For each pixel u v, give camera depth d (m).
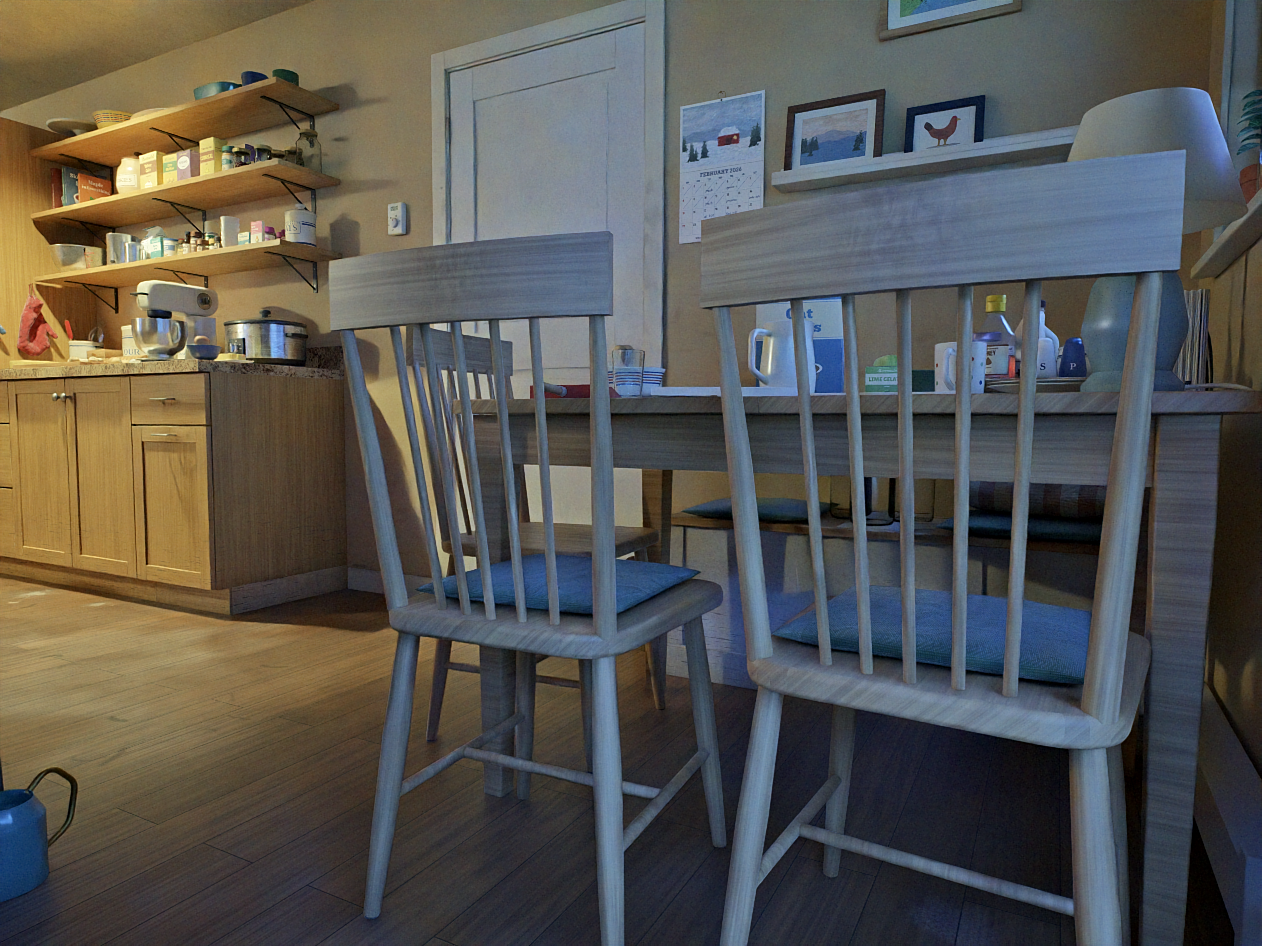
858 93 2.270
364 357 3.265
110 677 2.197
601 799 0.982
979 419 1.082
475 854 1.308
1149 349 0.636
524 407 1.379
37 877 1.210
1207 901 1.189
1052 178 0.643
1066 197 0.640
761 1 2.404
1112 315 1.027
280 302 3.486
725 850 1.324
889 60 2.241
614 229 2.699
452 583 1.152
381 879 1.137
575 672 2.260
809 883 1.231
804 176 2.277
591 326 0.893
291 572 3.129
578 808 1.466
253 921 1.131
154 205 3.604
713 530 2.163
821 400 1.134
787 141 2.357
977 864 1.286
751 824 0.894
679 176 2.562
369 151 3.189
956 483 0.736
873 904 1.178
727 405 0.841
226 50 3.562
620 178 2.665
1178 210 0.610
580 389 1.403
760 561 0.871
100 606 3.029
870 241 0.717
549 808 1.465
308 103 3.191
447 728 1.844
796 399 1.151
